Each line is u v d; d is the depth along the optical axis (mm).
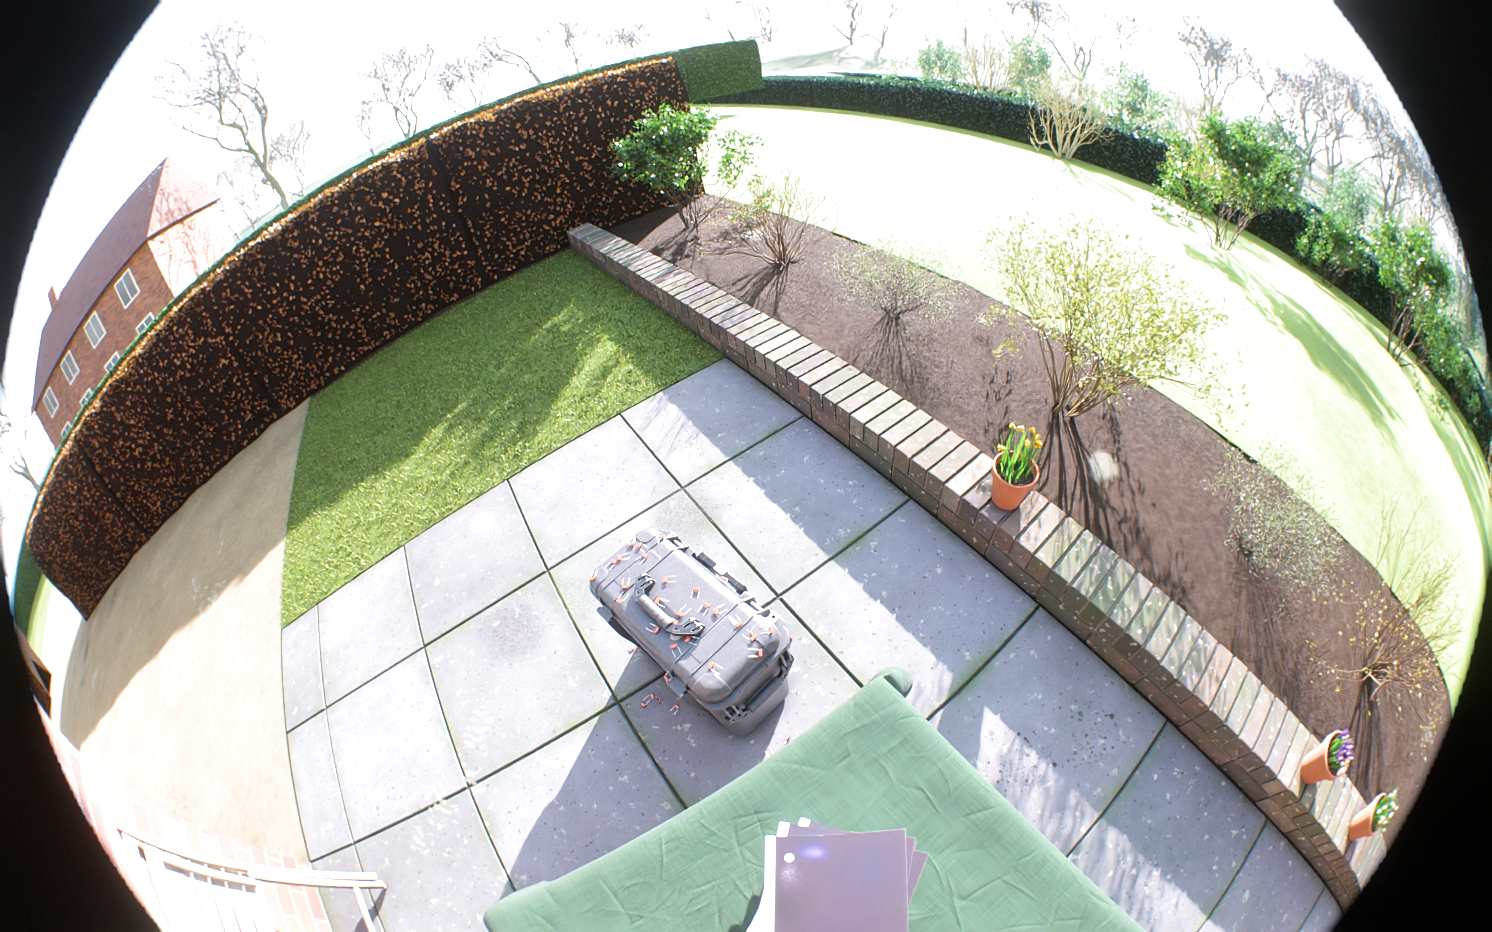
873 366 2297
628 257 3186
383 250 3110
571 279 3529
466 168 3129
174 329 2086
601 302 3148
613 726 1341
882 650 1401
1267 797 675
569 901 478
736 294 2955
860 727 620
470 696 1434
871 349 2390
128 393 1898
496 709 1398
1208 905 572
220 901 370
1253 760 731
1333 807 445
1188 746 945
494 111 3116
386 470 2334
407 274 3350
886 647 1405
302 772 1191
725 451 2048
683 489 1950
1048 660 1266
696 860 520
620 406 2328
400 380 2970
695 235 3726
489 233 3600
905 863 446
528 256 3924
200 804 958
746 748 1260
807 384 1985
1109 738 1053
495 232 3631
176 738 1174
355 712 1387
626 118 3638
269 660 1549
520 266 3944
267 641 1623
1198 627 1037
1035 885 415
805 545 1696
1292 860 491
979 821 497
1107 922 339
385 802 1150
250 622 1708
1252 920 432
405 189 2935
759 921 424
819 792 570
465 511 2029
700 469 2000
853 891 431
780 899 435
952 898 435
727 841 536
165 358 2107
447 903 929
